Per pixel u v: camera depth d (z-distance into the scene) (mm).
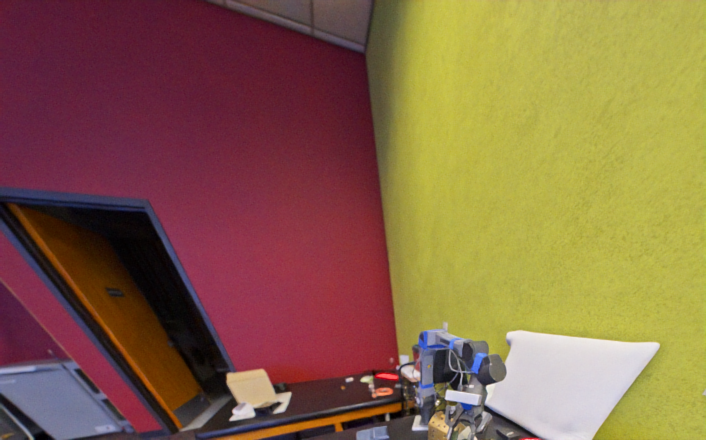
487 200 1128
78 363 2163
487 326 1362
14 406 2511
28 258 1790
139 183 1833
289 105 1941
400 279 2541
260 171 2048
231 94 1807
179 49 1638
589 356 764
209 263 2191
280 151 2039
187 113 1770
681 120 535
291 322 2672
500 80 917
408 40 1391
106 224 3805
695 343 601
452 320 1719
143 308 2720
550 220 869
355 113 2107
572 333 897
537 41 765
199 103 1770
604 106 652
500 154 999
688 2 489
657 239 619
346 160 2226
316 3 1626
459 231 1387
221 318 2413
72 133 1629
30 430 2588
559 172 800
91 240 2284
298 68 1872
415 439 977
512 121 912
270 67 1818
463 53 1048
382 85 1833
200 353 4965
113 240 4483
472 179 1186
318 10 1664
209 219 2063
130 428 2805
